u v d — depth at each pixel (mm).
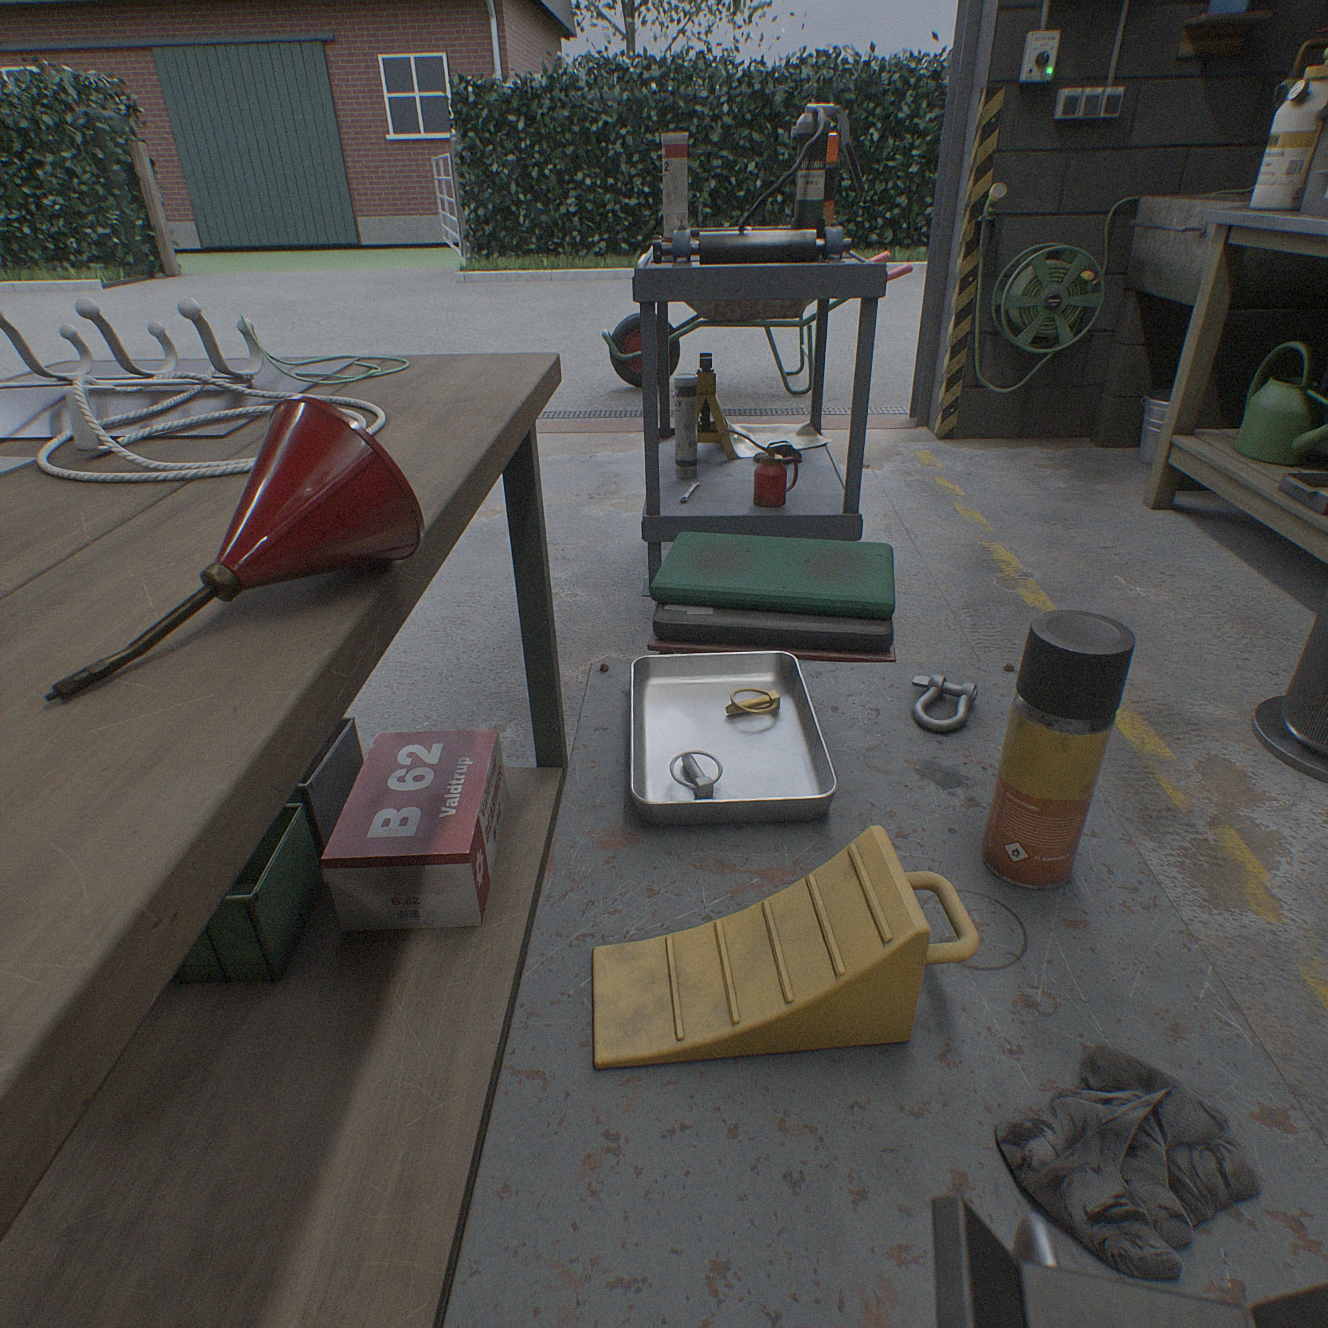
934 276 3391
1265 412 2356
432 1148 765
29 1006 230
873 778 757
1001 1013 546
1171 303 3085
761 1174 463
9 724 350
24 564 497
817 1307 409
